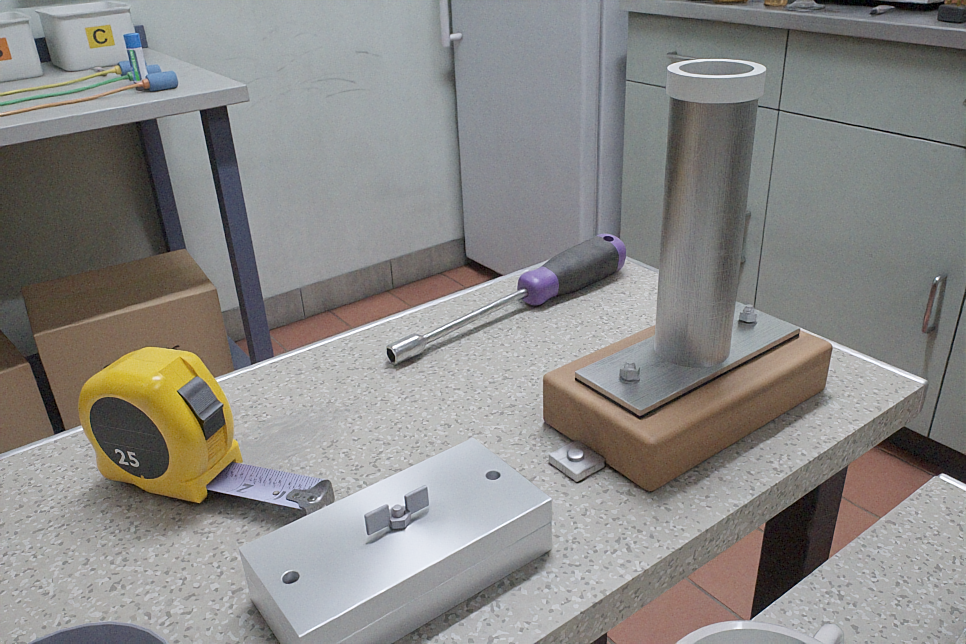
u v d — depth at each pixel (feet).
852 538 4.956
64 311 5.189
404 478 1.324
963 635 1.353
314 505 1.378
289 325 7.739
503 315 2.041
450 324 1.919
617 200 7.118
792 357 1.586
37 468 1.561
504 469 1.334
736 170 1.358
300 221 7.461
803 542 1.857
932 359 5.067
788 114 5.344
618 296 2.108
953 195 4.651
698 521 1.358
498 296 2.137
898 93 4.722
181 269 5.703
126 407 1.362
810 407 1.634
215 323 5.500
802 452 1.508
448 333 1.919
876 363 1.772
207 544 1.358
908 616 1.409
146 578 1.294
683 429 1.406
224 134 4.889
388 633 1.149
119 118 4.386
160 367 1.366
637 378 1.496
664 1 5.763
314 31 6.900
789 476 1.457
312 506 1.372
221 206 5.111
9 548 1.368
